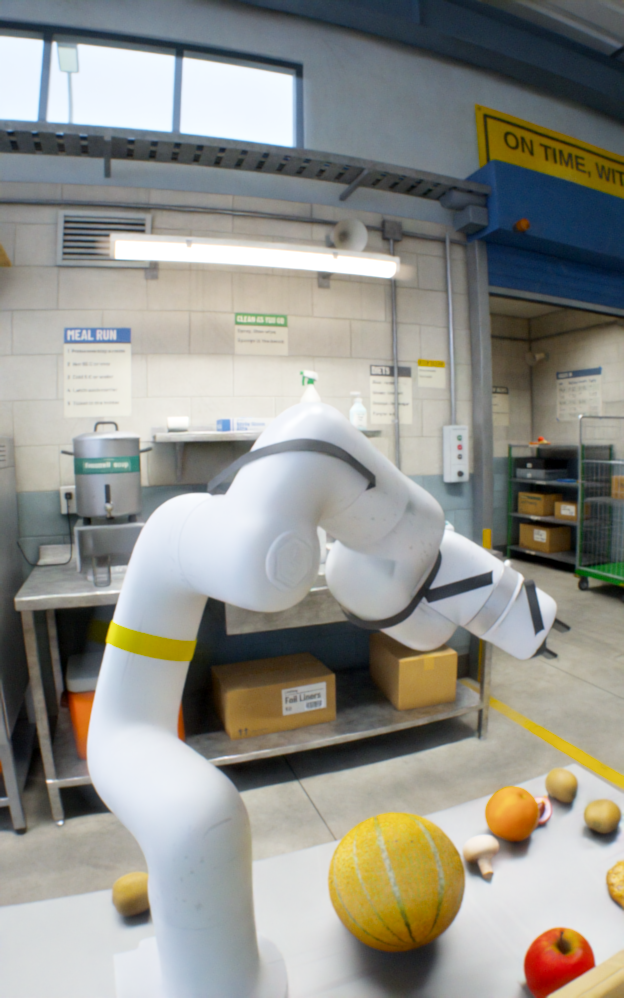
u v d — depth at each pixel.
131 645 0.442
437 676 2.458
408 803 2.025
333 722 2.333
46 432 2.334
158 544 0.436
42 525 2.354
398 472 0.470
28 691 2.289
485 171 2.801
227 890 0.349
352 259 2.327
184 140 2.198
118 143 2.149
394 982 0.453
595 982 0.349
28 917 0.514
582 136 3.431
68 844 1.728
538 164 3.275
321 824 1.908
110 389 2.423
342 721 2.341
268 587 0.372
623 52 3.262
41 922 0.509
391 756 2.387
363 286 2.829
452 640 3.177
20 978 0.438
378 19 2.585
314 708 2.305
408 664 2.414
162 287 2.470
